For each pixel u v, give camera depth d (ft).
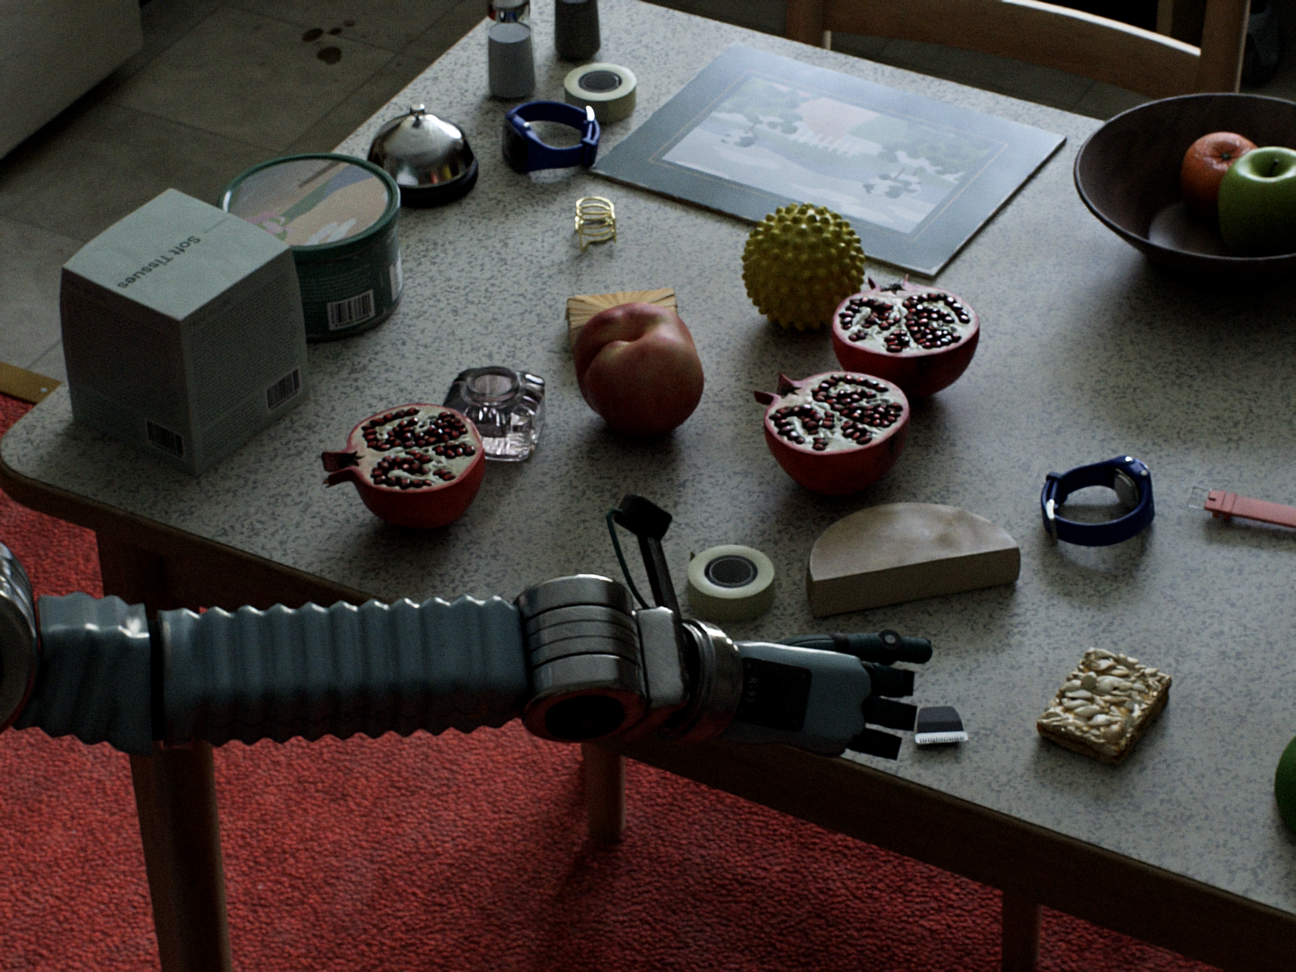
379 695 6.243
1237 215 8.582
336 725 6.322
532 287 8.775
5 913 10.670
